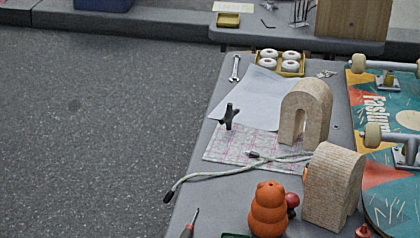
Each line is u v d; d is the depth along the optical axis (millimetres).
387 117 1449
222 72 1757
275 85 1695
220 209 1215
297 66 1733
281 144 1425
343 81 1733
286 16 2199
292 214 1180
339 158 1126
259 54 1858
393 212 1174
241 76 1739
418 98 1543
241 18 2166
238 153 1386
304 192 1164
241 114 1540
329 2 1986
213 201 1236
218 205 1226
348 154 1132
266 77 1721
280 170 1333
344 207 1141
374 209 1179
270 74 1723
